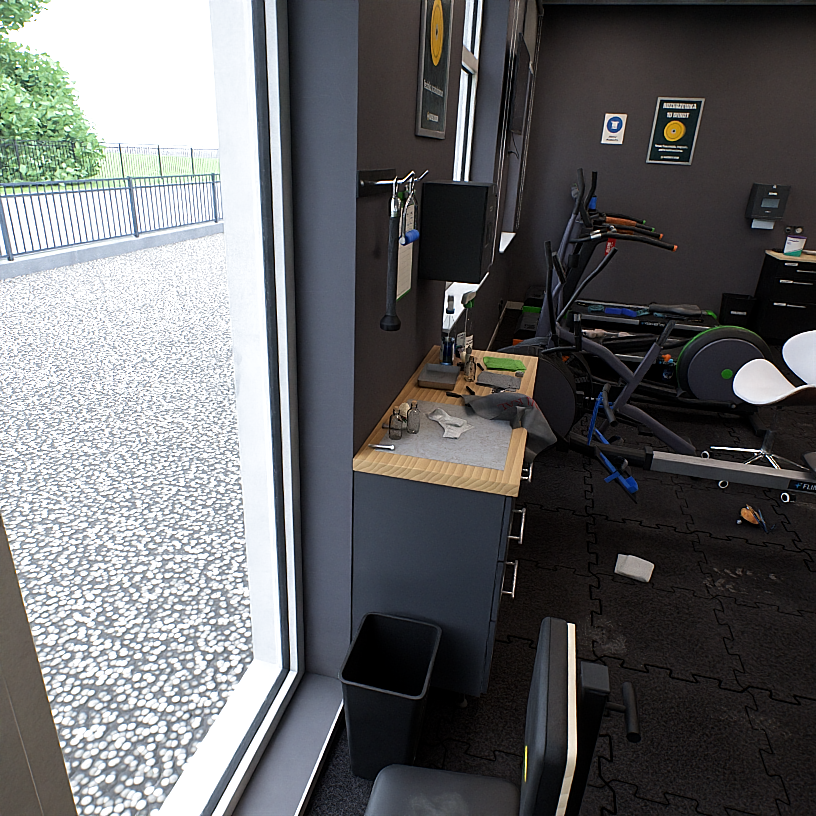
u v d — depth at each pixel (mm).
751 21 5735
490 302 5153
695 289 6722
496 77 3861
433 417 1951
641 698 2085
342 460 1707
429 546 1752
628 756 1879
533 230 6897
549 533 2972
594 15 6010
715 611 2509
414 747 1690
